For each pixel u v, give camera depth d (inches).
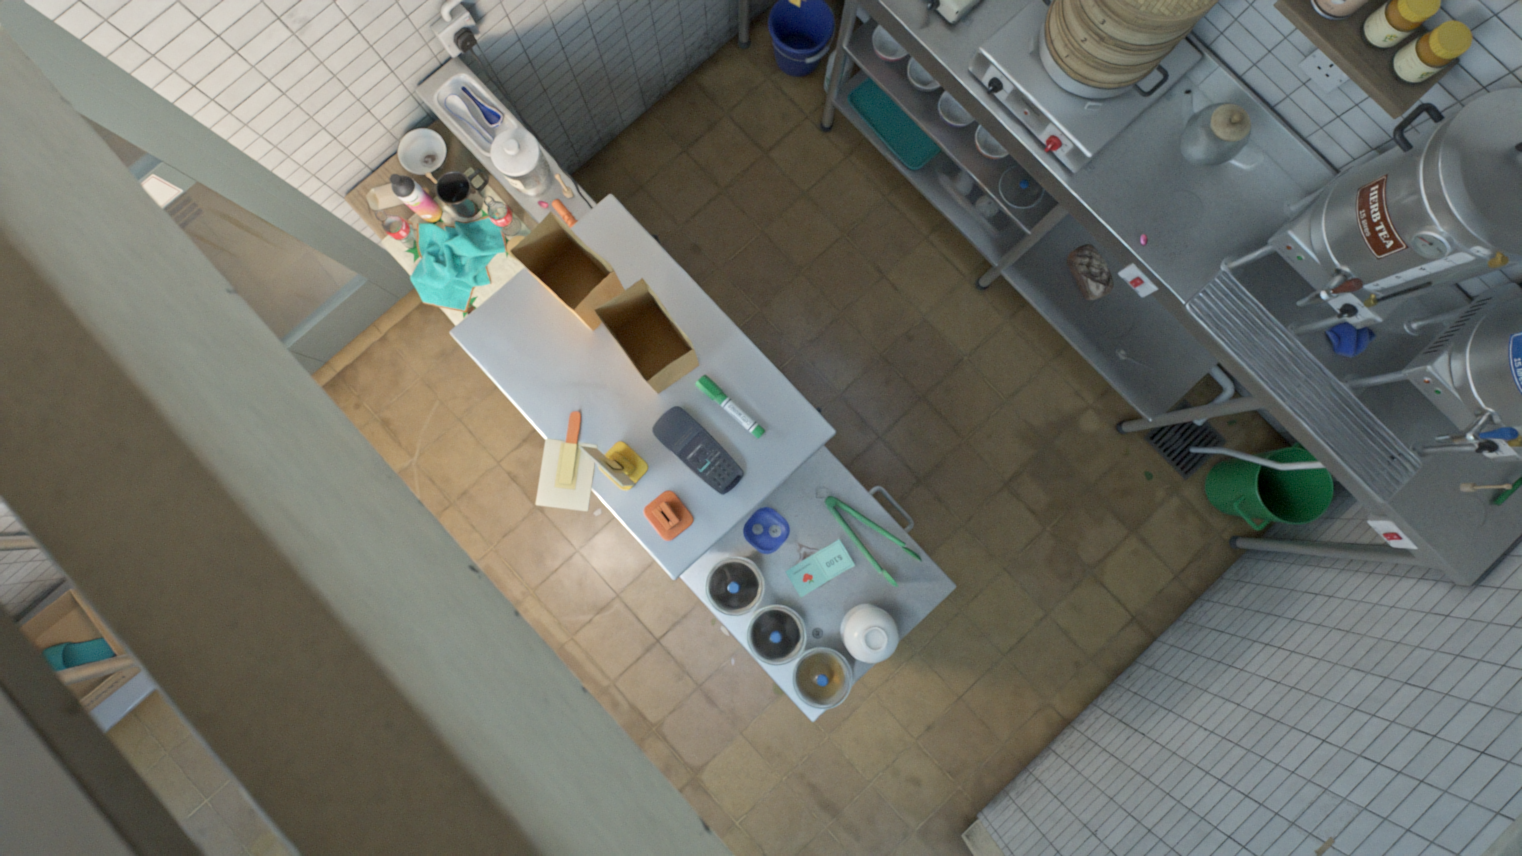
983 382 104.62
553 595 101.55
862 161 107.81
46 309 13.15
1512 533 69.08
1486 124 50.05
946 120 84.92
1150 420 95.42
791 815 98.76
